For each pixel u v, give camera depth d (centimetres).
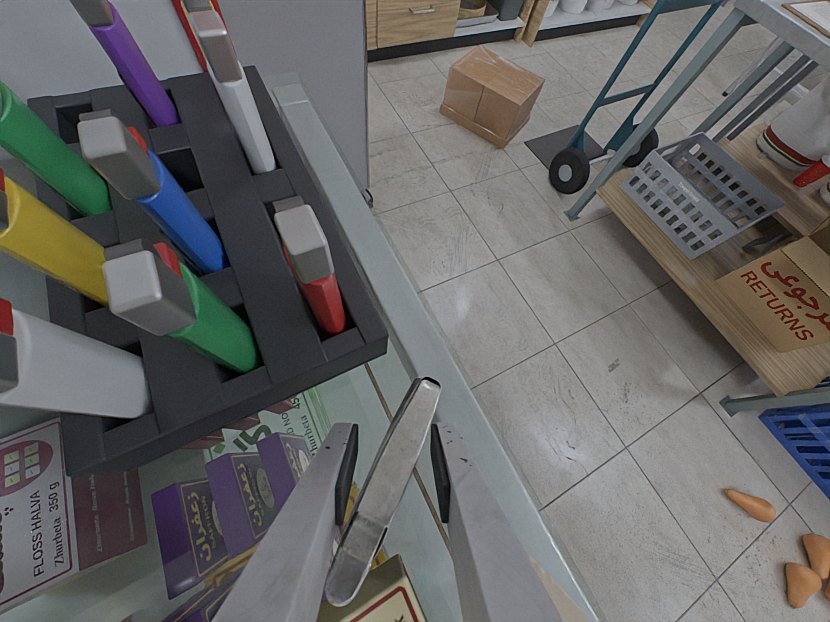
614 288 130.1
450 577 43.8
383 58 174.8
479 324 115.8
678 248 117.8
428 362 15.7
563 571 12.8
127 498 40.8
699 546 94.4
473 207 138.9
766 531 98.5
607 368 114.8
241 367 11.0
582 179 134.9
